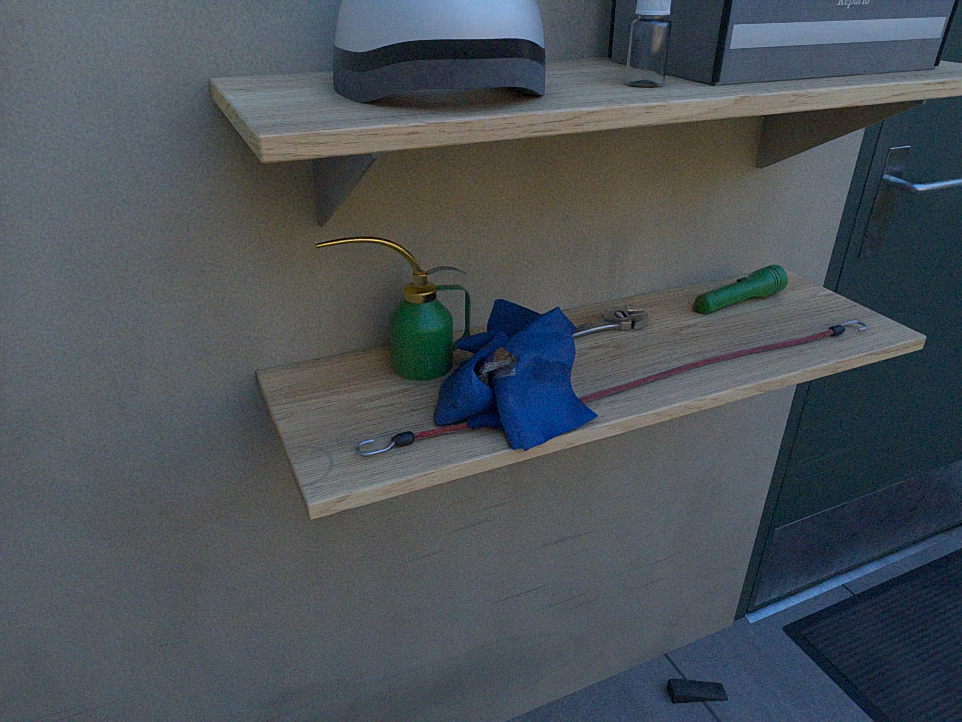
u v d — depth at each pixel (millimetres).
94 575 967
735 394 909
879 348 999
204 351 889
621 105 652
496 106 637
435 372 907
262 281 879
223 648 1120
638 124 668
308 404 860
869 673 1644
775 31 743
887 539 1920
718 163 1093
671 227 1111
